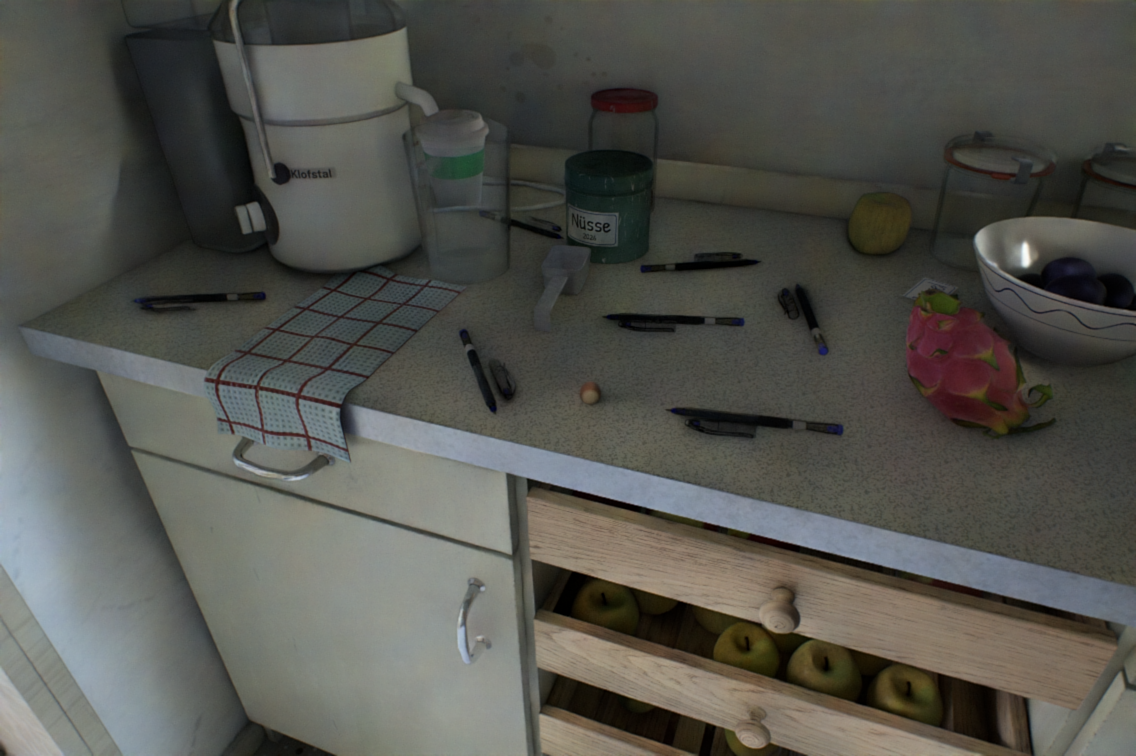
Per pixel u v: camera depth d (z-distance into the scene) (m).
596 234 0.830
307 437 0.656
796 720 0.727
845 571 0.614
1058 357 0.652
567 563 0.723
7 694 0.838
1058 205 0.858
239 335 0.720
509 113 1.057
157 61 0.848
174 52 0.867
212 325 0.737
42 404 0.796
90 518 0.878
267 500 0.838
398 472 0.728
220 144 0.957
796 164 0.955
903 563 0.507
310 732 1.139
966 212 0.897
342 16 0.746
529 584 0.782
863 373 0.656
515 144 1.070
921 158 0.900
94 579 0.899
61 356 0.739
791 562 0.623
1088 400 0.619
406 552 0.795
